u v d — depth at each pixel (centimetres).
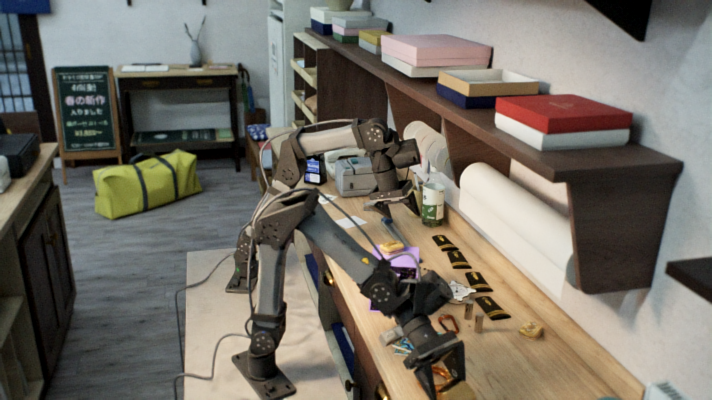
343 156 274.4
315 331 154.1
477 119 134.2
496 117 127.8
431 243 196.8
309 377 137.1
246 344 148.3
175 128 551.7
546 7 146.3
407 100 207.2
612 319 131.3
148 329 307.7
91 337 300.3
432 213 206.0
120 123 524.1
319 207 120.8
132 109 536.3
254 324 129.3
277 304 127.6
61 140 491.9
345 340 224.5
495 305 160.5
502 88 143.1
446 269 180.3
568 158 108.5
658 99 113.4
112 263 372.9
